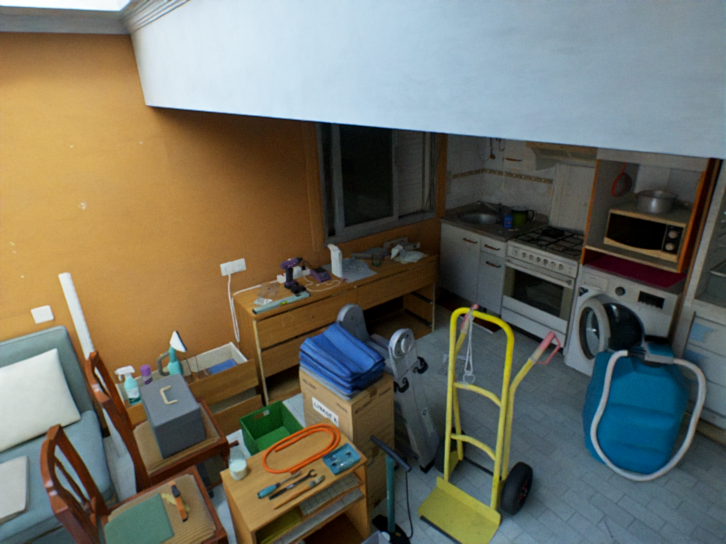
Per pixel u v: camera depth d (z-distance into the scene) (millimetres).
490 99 614
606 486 2392
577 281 3158
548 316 3444
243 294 3028
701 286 2582
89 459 2148
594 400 2513
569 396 3067
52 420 2280
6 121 2130
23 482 1984
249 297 2982
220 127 2726
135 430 2306
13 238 2281
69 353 2415
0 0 1751
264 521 1645
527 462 2559
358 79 844
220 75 1422
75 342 2600
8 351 2248
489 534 2161
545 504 2306
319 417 2220
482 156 4233
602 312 2754
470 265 3985
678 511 2242
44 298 2441
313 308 3003
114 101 2363
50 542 1937
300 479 1806
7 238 2266
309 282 3171
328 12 867
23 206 2266
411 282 3505
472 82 631
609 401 2382
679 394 2220
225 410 2774
